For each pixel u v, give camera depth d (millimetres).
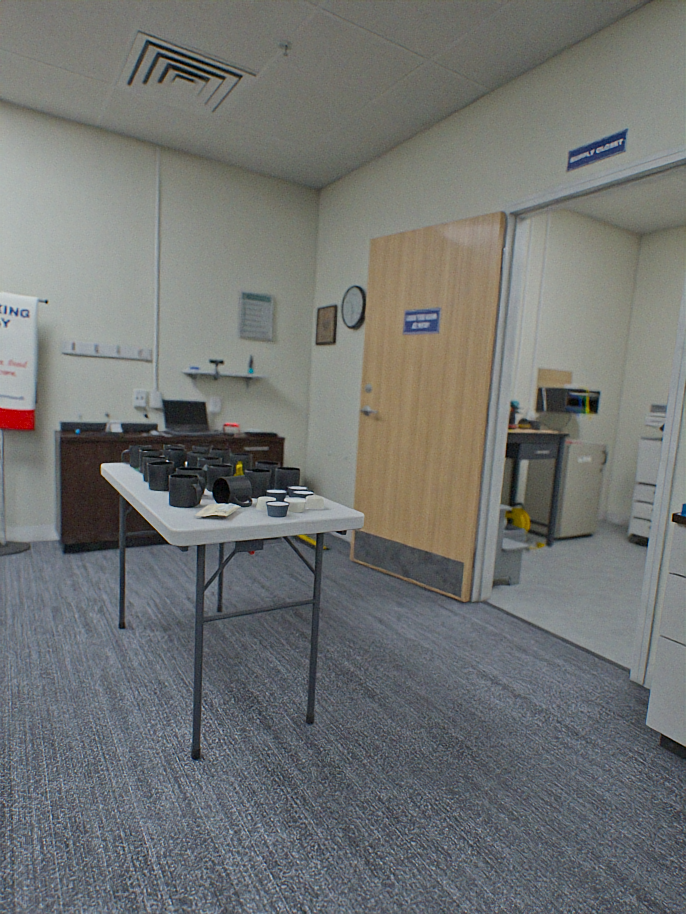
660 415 4365
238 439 3879
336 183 4169
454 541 3023
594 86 2366
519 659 2395
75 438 3331
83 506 3421
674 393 2100
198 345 4066
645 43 2177
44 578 3015
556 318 4617
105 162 3581
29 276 3453
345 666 2245
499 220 2732
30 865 1255
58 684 1993
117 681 2035
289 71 2778
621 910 1229
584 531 4608
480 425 2868
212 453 2385
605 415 5170
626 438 5204
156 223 3783
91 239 3603
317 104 3084
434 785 1589
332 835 1389
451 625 2709
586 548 4314
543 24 2323
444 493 3055
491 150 2863
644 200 4223
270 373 4397
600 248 4783
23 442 3567
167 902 1185
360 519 1709
